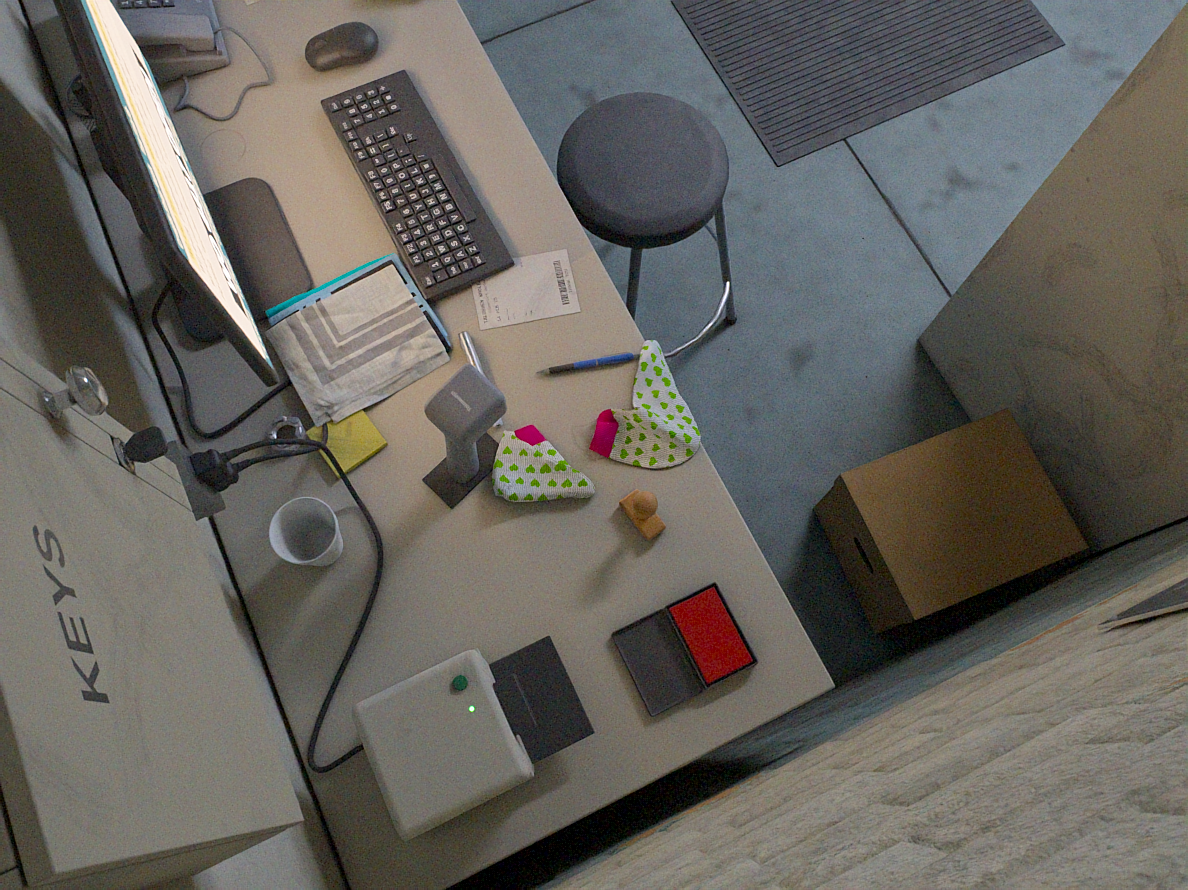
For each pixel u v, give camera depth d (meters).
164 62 1.364
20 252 0.952
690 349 2.263
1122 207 1.515
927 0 2.589
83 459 0.604
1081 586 1.433
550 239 1.316
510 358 1.259
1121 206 1.516
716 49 2.535
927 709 0.919
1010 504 1.873
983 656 1.132
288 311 1.264
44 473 0.536
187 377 1.250
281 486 1.203
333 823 1.076
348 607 1.154
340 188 1.342
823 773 0.837
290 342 1.250
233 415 1.233
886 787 0.629
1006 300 1.892
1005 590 2.078
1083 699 0.586
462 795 0.963
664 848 0.870
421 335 1.251
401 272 1.287
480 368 1.239
